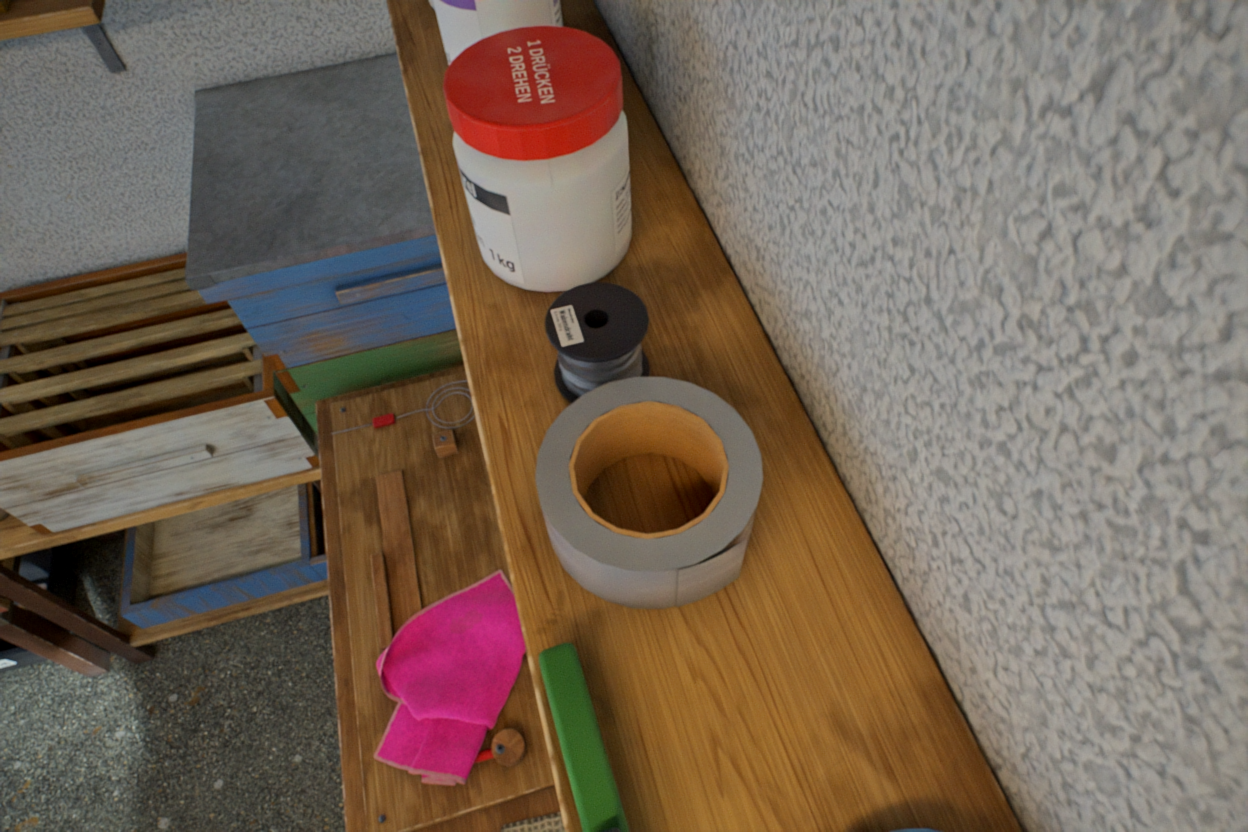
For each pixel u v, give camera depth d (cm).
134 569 181.5
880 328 35.8
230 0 120.1
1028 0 22.2
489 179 46.3
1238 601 20.4
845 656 38.7
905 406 35.4
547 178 45.6
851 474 43.5
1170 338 20.4
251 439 137.2
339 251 107.1
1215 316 18.9
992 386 28.5
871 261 35.1
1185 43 17.9
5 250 142.8
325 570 183.2
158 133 133.4
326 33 127.8
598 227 50.0
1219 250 18.4
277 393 132.2
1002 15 23.4
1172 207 19.3
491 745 92.0
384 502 113.6
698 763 36.2
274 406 132.0
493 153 44.7
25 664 191.0
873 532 42.5
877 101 31.2
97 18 96.4
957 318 29.6
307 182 114.2
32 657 188.5
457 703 94.2
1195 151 18.4
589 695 35.6
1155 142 19.4
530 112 43.4
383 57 132.3
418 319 124.7
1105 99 20.5
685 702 37.8
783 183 42.5
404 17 75.2
